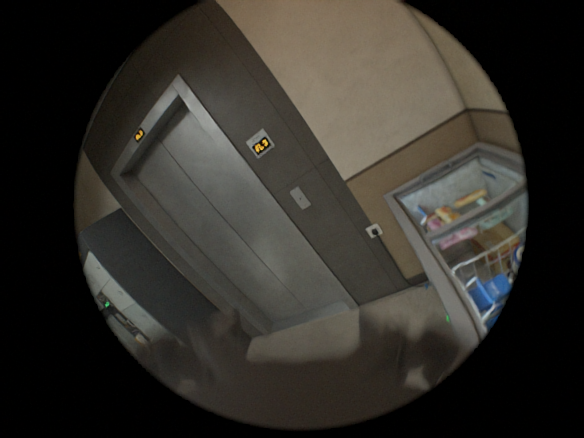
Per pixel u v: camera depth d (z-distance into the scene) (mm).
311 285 1776
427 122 1002
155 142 1429
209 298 1903
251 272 1824
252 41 965
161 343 75
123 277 1363
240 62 1018
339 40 910
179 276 1778
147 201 1580
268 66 1010
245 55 1000
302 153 1178
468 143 1003
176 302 1628
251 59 1005
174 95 1129
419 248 668
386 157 1114
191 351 85
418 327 1179
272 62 999
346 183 1213
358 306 1614
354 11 839
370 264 1433
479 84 710
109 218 1470
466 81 792
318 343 1546
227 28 949
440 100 945
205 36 977
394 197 1109
